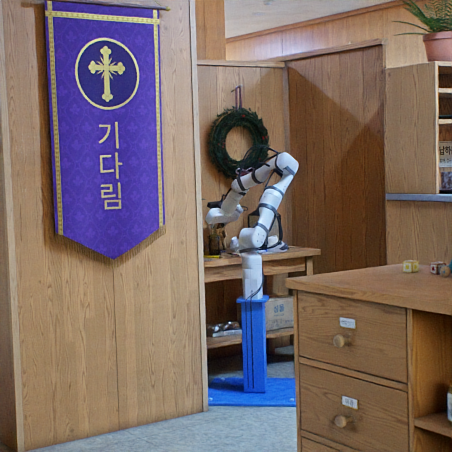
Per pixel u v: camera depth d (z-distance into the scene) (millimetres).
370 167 4705
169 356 3908
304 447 2691
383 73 4373
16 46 3461
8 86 3451
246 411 4007
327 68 4928
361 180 4768
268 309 4773
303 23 11227
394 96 4323
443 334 2358
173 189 3879
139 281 3808
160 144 3801
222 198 4770
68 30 3534
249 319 4242
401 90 4283
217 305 5040
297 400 2701
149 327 3846
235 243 4865
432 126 4140
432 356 2339
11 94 3459
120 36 3664
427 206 4199
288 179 4363
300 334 2668
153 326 3856
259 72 5124
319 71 4984
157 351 3873
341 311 2510
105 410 3748
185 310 3943
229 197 4644
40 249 3553
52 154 3525
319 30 11036
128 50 3685
